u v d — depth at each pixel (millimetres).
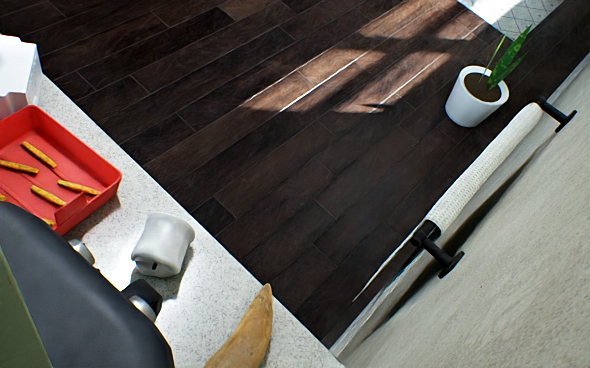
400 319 861
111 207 812
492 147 946
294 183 2060
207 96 2193
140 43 2261
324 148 2199
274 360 746
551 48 3037
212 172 1991
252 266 1820
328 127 2270
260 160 2080
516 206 715
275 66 2394
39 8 2223
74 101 2011
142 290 611
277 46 2471
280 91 2316
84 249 505
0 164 792
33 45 849
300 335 776
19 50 837
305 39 2549
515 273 412
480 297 454
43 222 470
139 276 764
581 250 314
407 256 2006
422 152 2330
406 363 513
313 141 2205
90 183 821
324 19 2671
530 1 3252
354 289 1871
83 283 433
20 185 791
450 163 2336
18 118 809
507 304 360
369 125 2339
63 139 824
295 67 2424
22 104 815
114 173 798
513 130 985
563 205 458
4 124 794
